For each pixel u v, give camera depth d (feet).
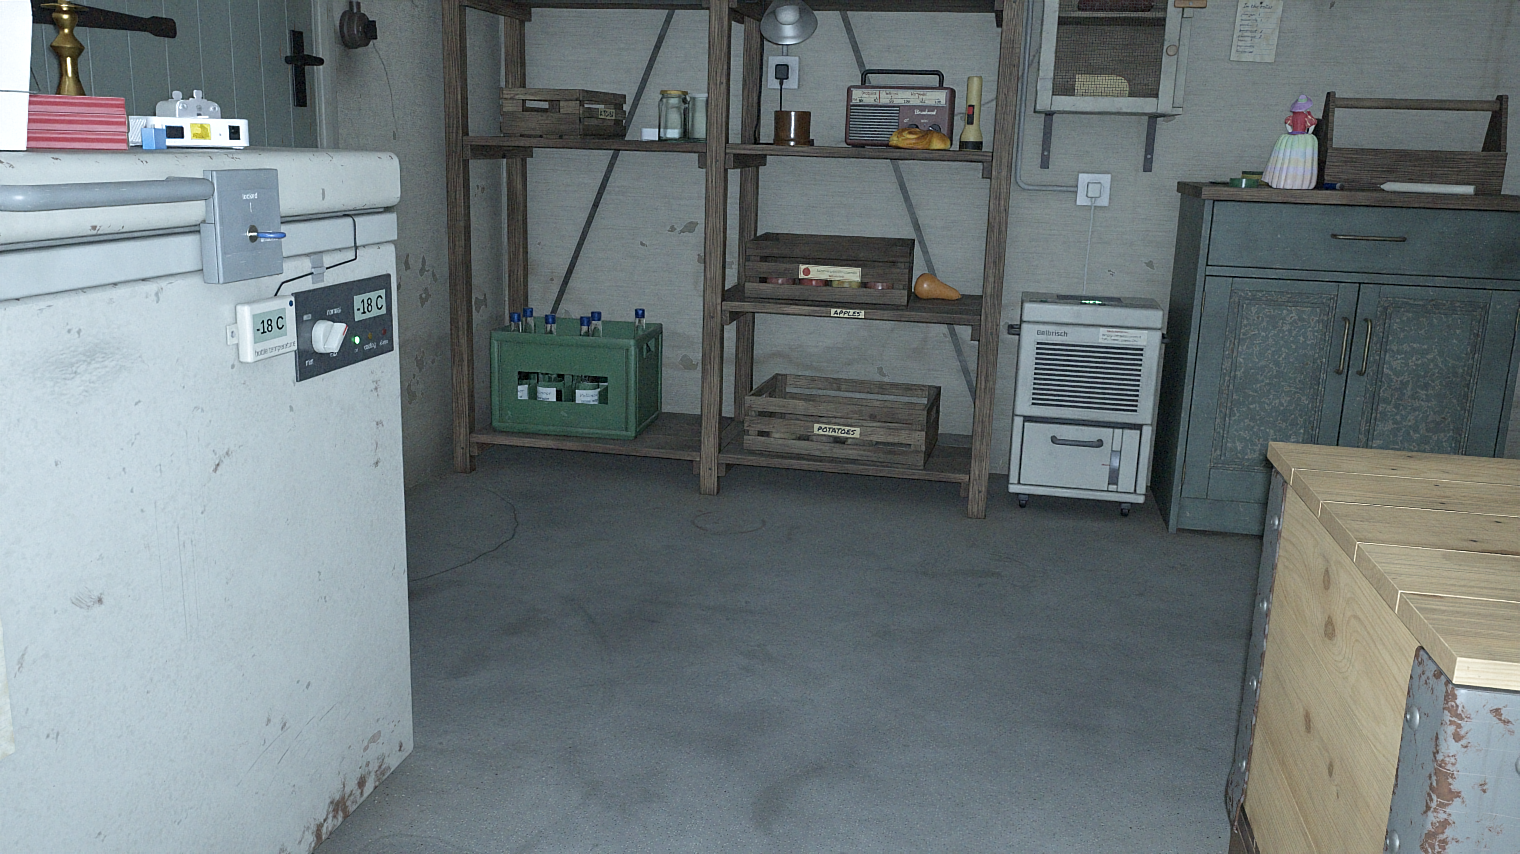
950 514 9.859
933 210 10.765
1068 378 9.644
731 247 11.200
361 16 8.600
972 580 8.380
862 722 6.283
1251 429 9.252
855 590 8.127
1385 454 4.526
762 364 11.382
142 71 6.670
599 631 7.330
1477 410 8.890
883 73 10.150
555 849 5.088
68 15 4.787
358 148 8.945
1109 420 9.666
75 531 3.400
